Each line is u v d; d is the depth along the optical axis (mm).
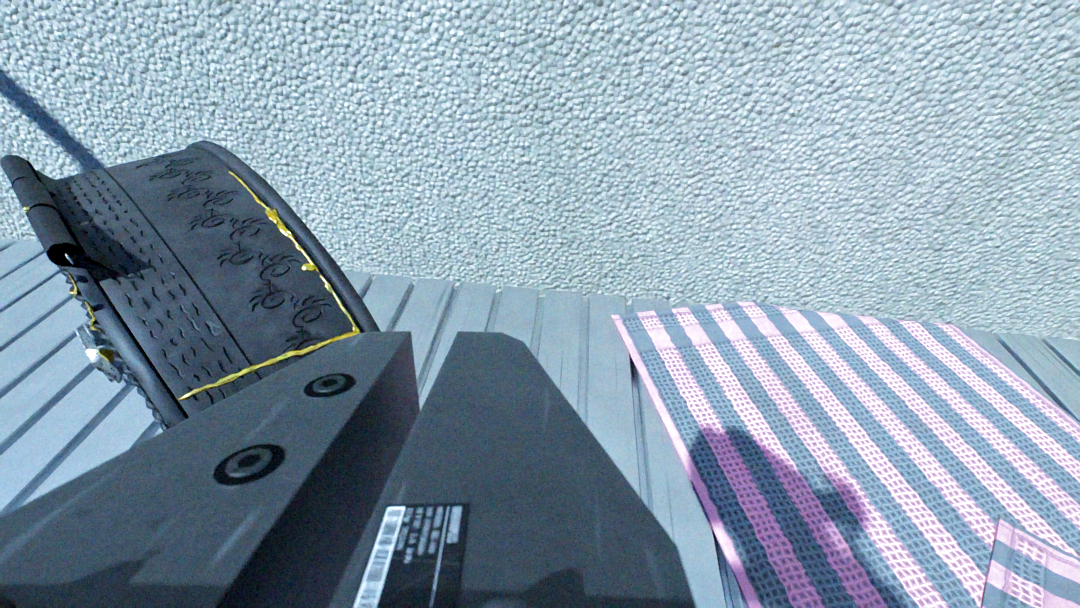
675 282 679
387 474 88
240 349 236
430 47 504
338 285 266
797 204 582
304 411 73
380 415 85
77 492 57
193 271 242
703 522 362
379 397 84
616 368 481
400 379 96
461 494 56
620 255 657
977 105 491
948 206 565
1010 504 381
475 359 90
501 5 472
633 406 446
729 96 508
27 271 564
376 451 83
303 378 84
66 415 413
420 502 55
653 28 473
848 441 421
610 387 462
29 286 543
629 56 492
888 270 632
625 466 396
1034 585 331
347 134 578
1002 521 366
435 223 651
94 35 529
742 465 398
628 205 605
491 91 528
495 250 672
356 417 74
